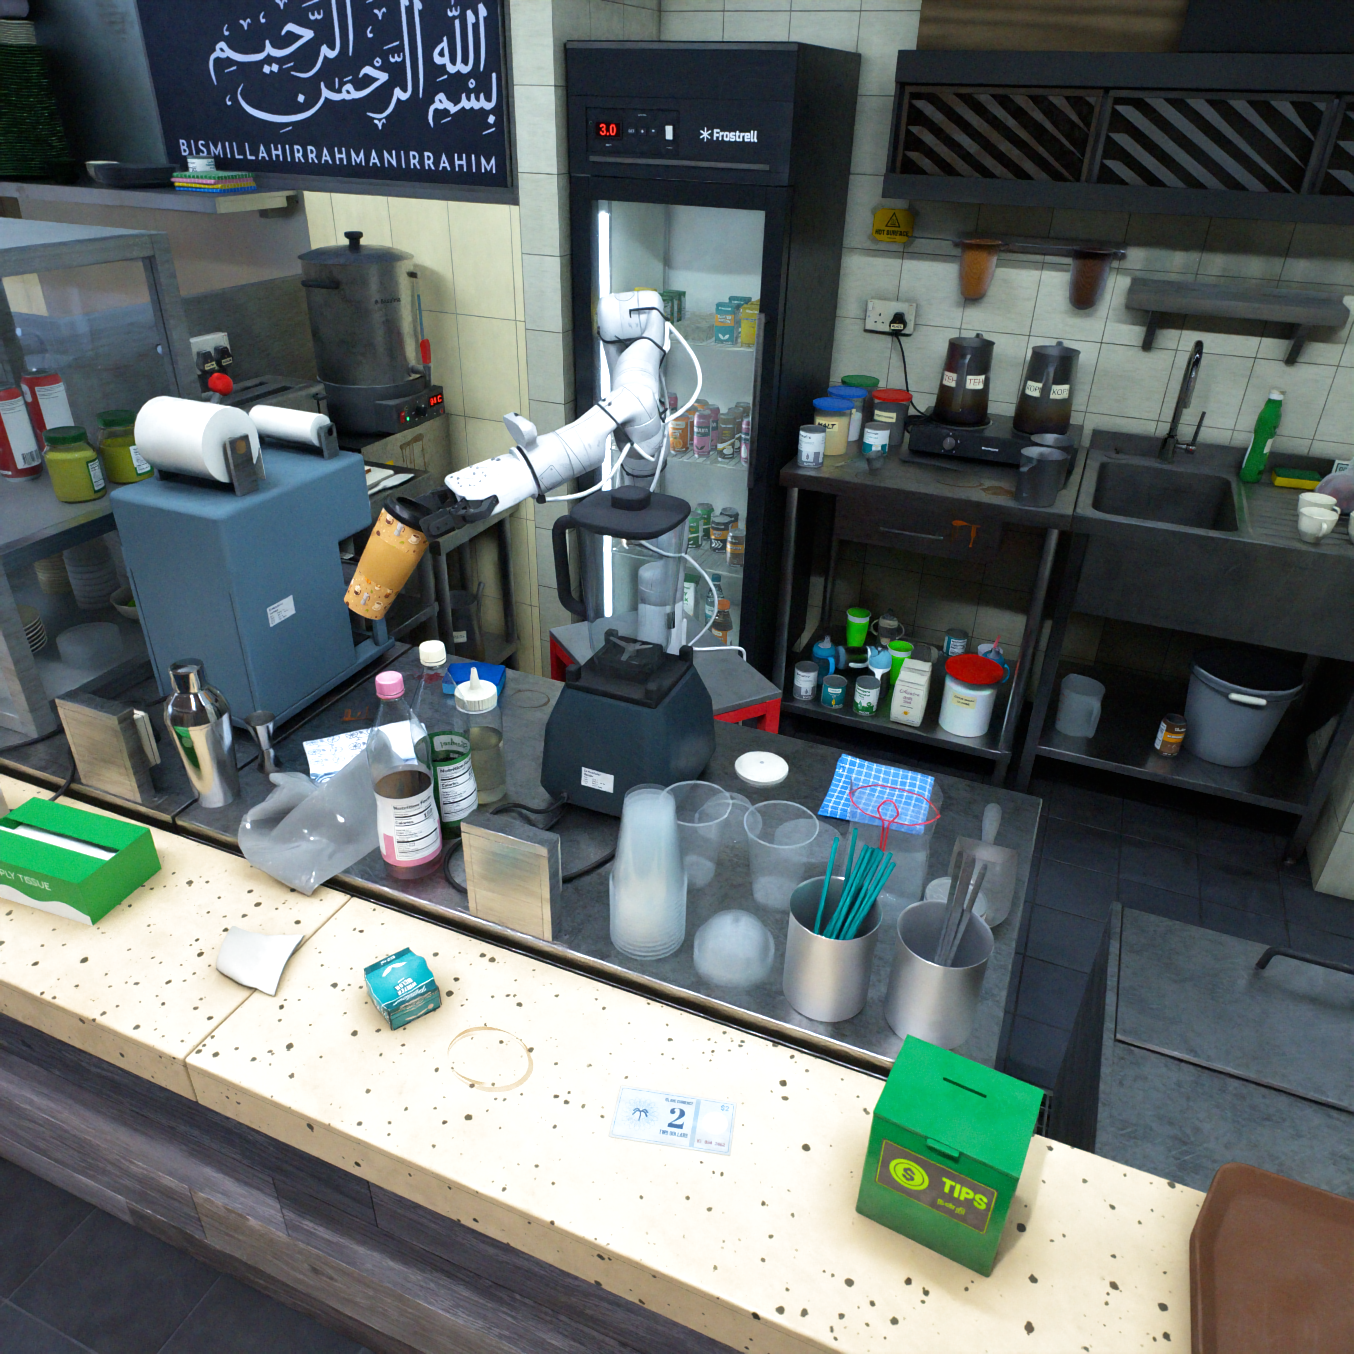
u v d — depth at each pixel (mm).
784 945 1258
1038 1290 918
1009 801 1530
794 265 2643
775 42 2331
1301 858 2792
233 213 3087
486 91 2621
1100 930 2529
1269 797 2697
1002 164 2383
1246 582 2457
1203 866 2753
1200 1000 1293
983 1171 869
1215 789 2741
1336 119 2094
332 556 1667
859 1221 971
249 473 1499
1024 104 2295
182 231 3193
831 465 2826
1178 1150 1117
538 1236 984
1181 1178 1088
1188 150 2232
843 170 2874
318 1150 1085
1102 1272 934
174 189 2886
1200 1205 993
